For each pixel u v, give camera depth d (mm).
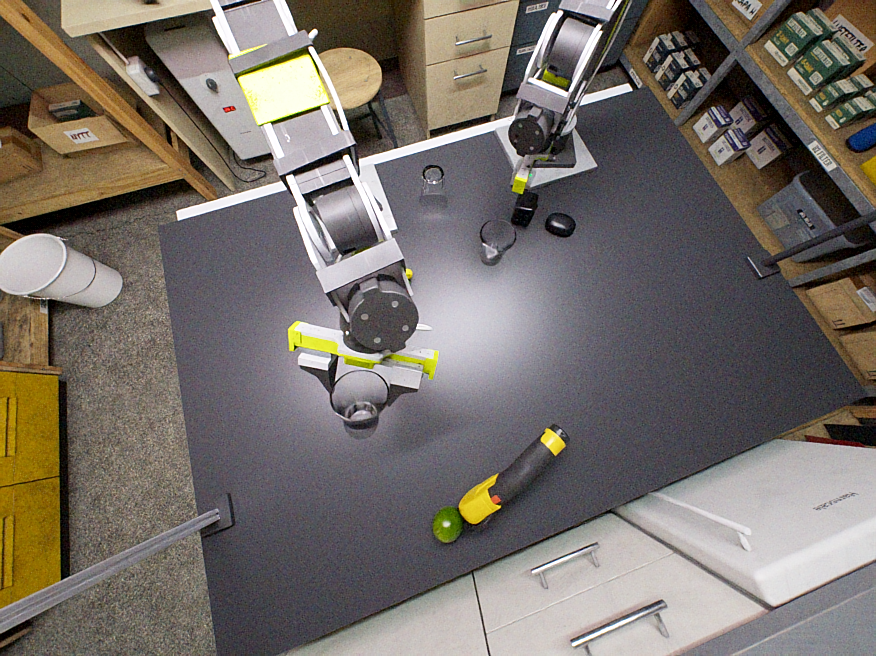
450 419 633
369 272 250
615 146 824
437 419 632
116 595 1144
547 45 402
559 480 604
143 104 1440
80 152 1338
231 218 752
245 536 573
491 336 680
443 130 1729
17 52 1303
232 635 533
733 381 660
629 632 491
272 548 568
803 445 773
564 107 414
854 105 1073
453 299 703
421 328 338
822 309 1334
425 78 1393
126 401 1329
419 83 1509
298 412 633
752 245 748
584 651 459
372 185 763
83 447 1278
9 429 1096
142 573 1163
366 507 588
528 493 598
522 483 485
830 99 1114
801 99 1171
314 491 594
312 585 554
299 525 579
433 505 590
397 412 635
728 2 1302
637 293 712
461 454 615
